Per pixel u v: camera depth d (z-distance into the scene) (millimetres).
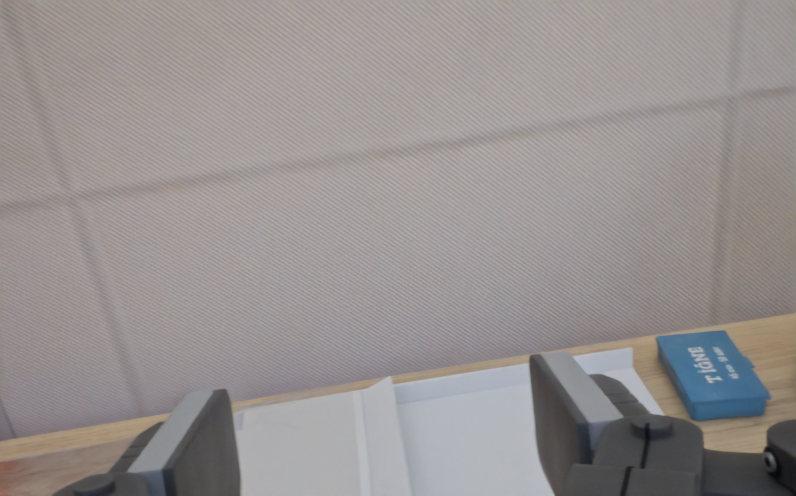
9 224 713
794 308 846
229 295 768
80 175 701
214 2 647
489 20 675
